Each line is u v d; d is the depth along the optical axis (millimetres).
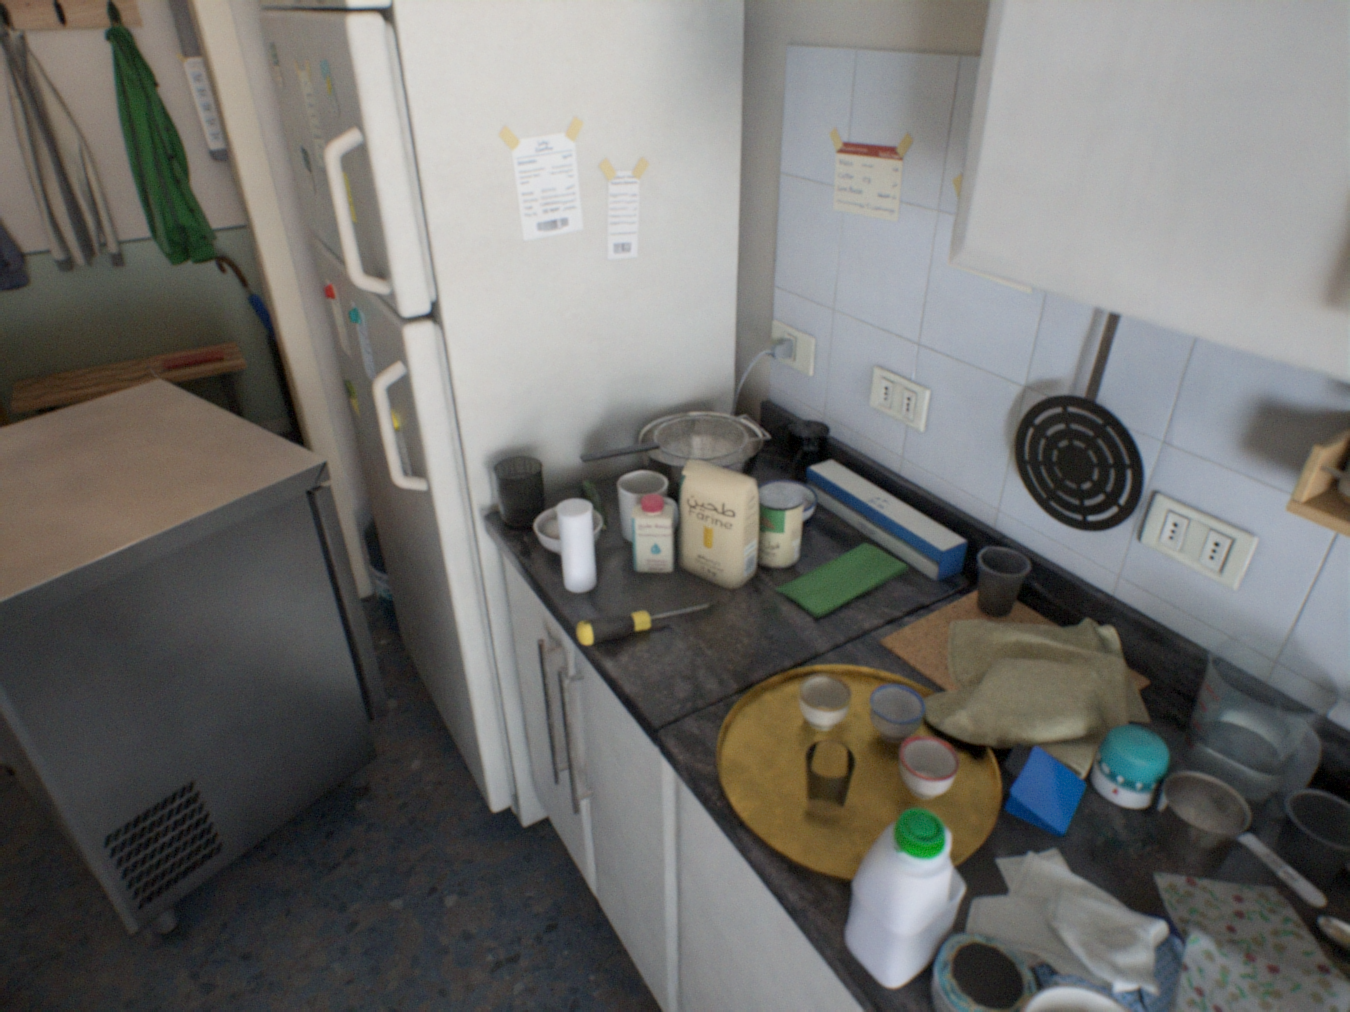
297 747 1834
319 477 1669
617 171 1371
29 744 1393
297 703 1798
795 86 1403
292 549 1671
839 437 1562
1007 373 1201
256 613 1652
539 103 1261
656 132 1377
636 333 1526
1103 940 787
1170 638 1077
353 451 2552
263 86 2034
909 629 1196
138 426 1814
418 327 1317
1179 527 1035
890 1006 758
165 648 1527
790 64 1399
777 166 1510
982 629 1166
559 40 1236
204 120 3053
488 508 1527
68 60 2914
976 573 1314
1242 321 592
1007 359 1194
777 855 892
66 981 1704
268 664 1710
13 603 1309
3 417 3233
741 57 1397
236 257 3442
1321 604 929
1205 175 586
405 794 2089
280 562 1659
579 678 1306
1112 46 615
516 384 1446
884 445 1464
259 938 1775
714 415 1598
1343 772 940
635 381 1571
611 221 1404
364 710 1955
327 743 1898
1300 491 828
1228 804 898
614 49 1283
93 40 2925
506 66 1214
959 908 838
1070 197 675
